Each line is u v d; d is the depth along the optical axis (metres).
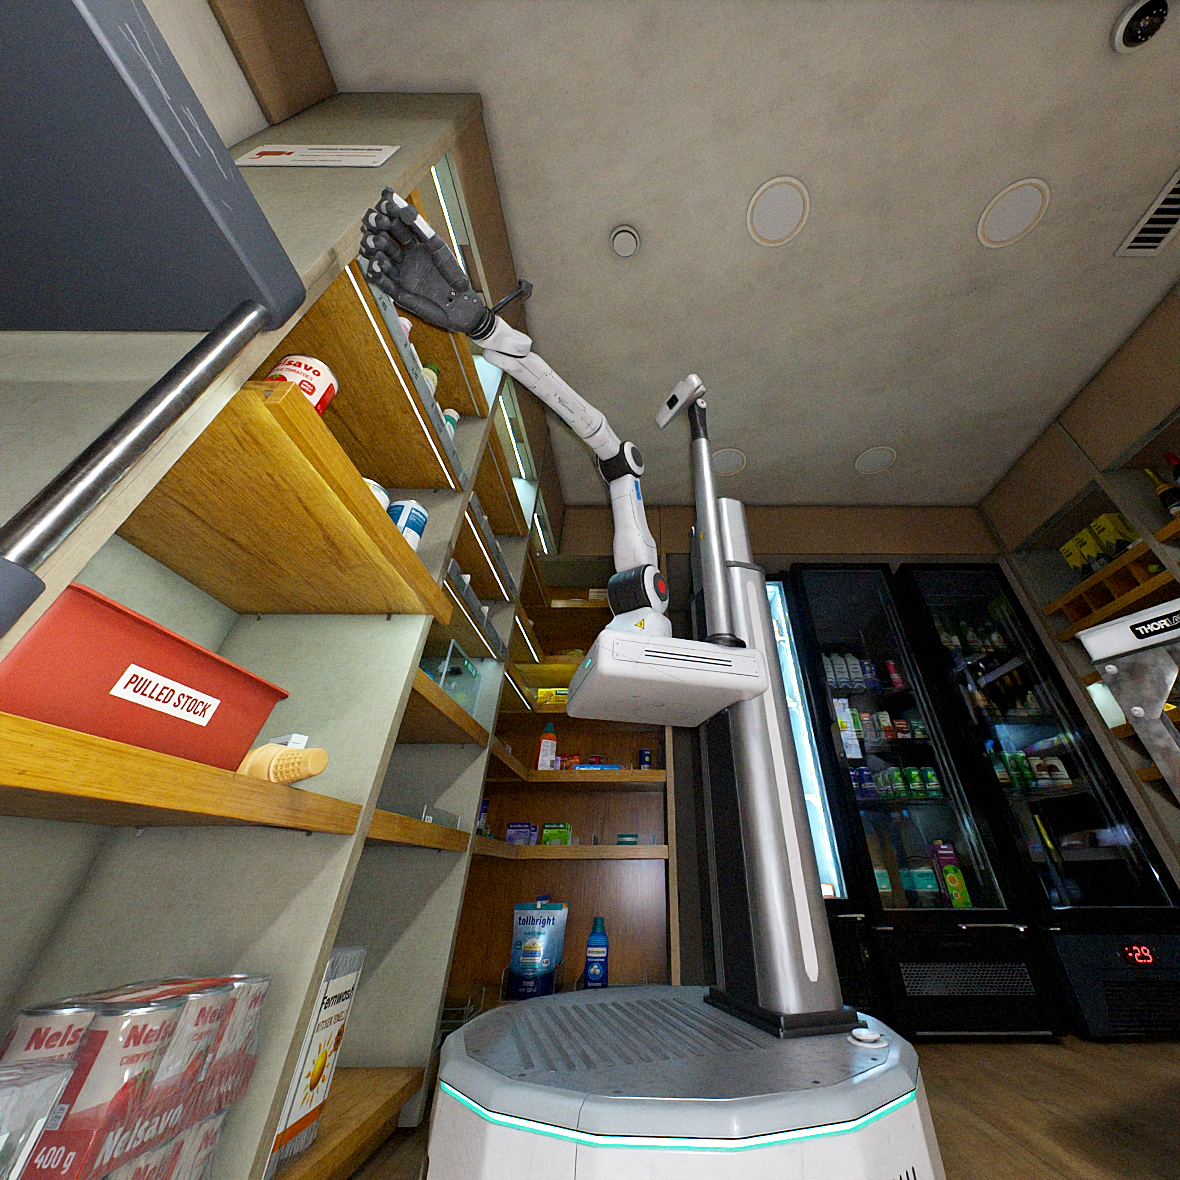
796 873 0.730
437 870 1.247
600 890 2.020
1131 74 1.324
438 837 1.092
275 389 0.549
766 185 1.529
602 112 1.387
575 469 2.601
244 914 0.710
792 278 1.773
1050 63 1.305
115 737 0.474
